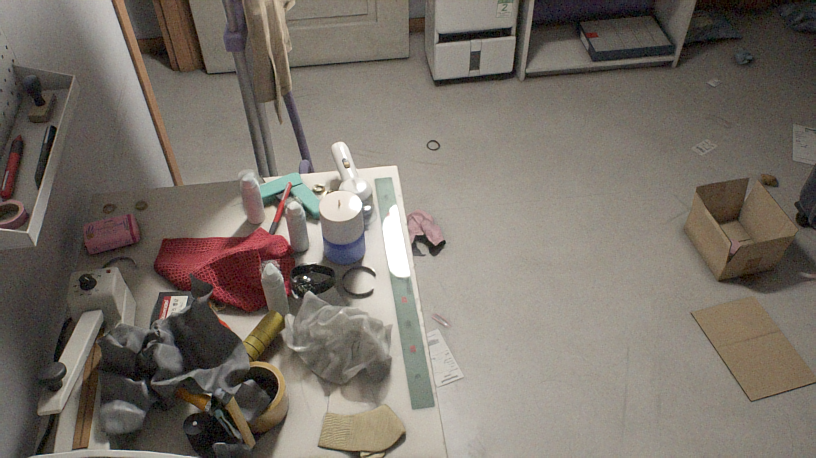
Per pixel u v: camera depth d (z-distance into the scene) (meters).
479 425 1.895
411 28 3.105
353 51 2.930
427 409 1.111
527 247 2.304
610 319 2.116
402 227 1.363
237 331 1.209
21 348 1.110
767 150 2.602
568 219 2.383
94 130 1.539
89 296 1.127
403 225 1.366
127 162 1.752
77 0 1.514
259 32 1.265
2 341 1.053
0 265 1.070
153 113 2.006
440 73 2.795
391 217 1.380
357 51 2.933
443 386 1.973
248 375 1.115
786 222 2.146
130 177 1.764
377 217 1.381
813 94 2.816
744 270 2.193
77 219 1.392
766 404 1.930
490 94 2.831
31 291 1.163
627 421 1.900
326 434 1.081
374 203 1.406
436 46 2.705
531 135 2.666
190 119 2.741
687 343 2.060
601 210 2.410
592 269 2.242
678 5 2.822
